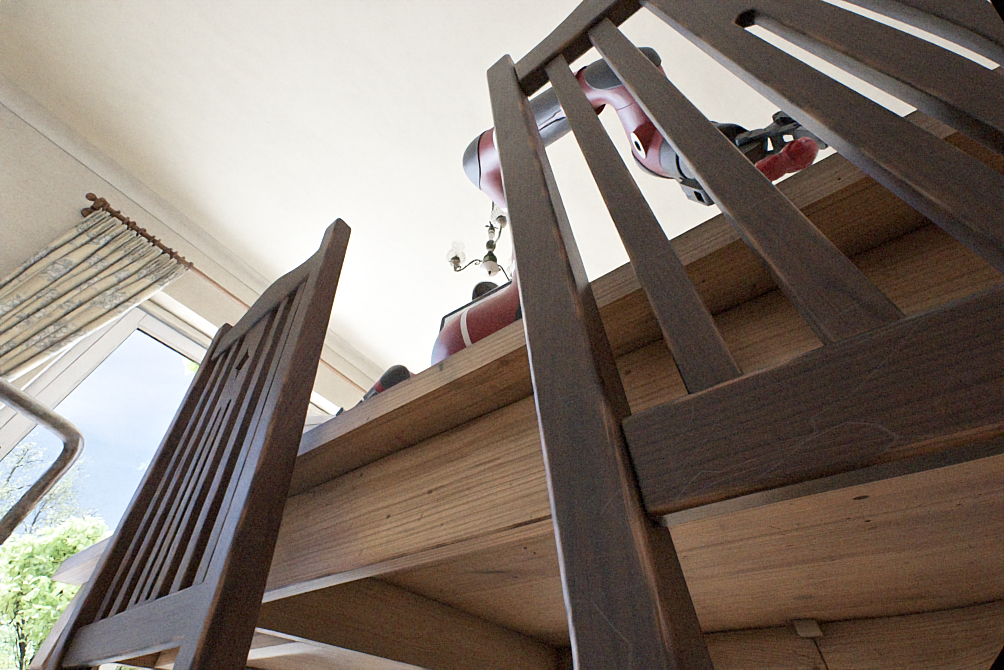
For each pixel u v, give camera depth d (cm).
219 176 255.8
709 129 23.3
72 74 220.4
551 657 104.4
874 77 19.2
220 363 72.4
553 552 61.5
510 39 203.2
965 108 15.6
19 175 216.4
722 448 14.3
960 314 12.2
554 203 28.3
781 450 13.2
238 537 34.3
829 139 19.1
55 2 199.1
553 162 243.9
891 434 11.8
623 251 283.5
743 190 19.7
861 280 14.7
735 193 19.9
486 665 85.4
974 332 11.9
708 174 21.6
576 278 23.1
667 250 20.7
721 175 21.0
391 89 220.0
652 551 13.7
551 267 23.8
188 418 69.0
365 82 218.0
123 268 229.4
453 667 78.3
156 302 256.7
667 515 14.6
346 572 36.7
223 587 32.0
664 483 14.8
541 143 37.4
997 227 13.1
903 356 12.5
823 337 14.8
